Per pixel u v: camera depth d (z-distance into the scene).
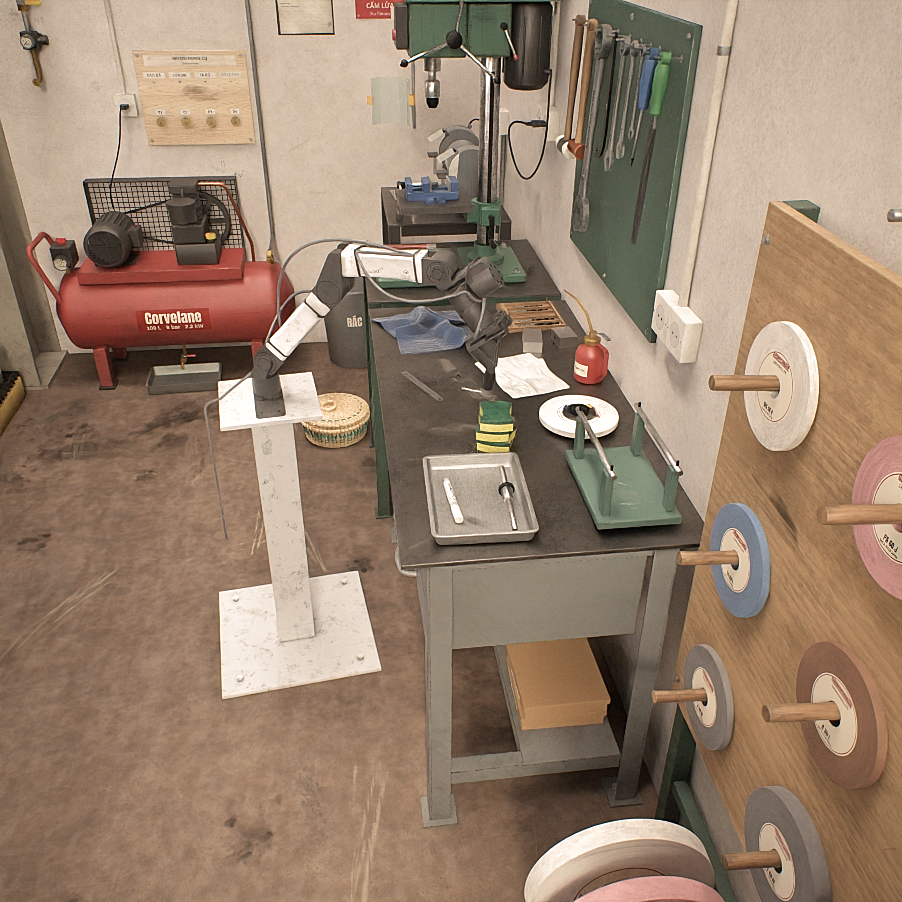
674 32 1.657
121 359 4.041
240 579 2.743
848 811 1.133
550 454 1.880
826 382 1.115
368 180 3.865
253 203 3.855
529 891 1.609
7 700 2.327
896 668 1.009
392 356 2.287
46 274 3.906
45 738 2.222
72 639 2.518
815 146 1.226
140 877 1.908
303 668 2.405
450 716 1.841
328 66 3.603
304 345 4.211
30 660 2.449
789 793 1.276
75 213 3.784
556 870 1.558
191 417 3.609
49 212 3.769
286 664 2.418
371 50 3.592
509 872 1.919
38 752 2.186
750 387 1.199
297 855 1.950
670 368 1.820
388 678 2.394
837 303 1.080
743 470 1.366
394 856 1.949
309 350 4.164
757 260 1.278
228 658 2.437
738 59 1.440
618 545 1.612
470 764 1.965
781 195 1.326
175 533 2.943
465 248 2.926
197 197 3.598
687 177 1.674
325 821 2.022
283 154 3.762
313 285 4.087
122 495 3.131
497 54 2.445
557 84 2.589
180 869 1.923
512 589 1.747
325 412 3.402
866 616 1.061
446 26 2.391
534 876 1.599
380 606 2.640
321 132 3.734
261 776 2.125
